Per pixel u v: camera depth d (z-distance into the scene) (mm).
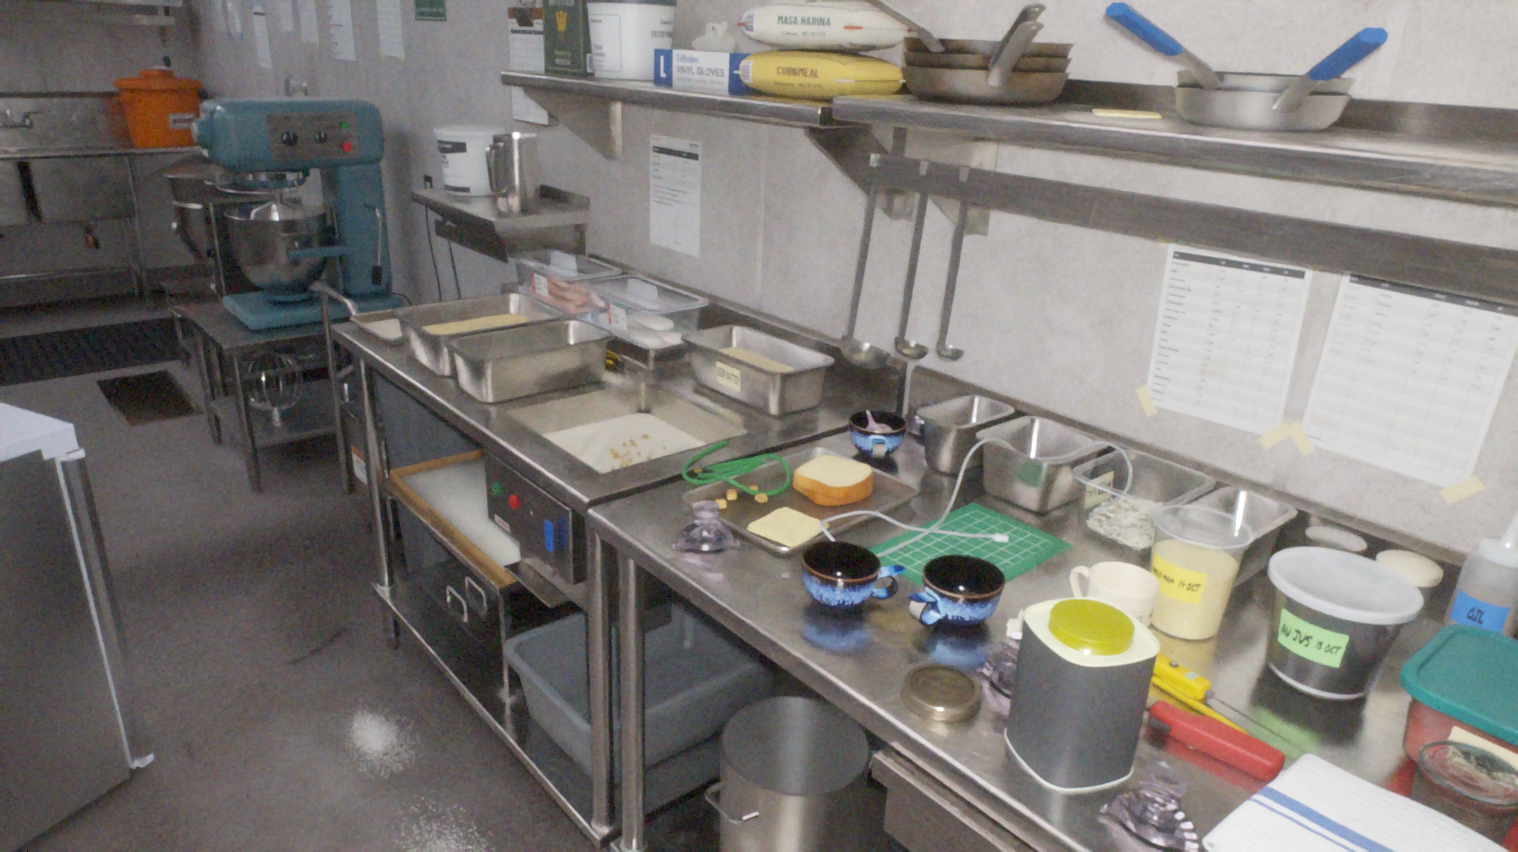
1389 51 1279
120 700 2174
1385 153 1023
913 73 1520
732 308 2353
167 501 3521
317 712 2485
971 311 1884
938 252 1915
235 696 2531
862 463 1646
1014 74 1442
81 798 2122
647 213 2641
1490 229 1238
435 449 2738
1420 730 1034
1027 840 978
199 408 4351
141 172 5648
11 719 1957
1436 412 1322
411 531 2889
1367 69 1303
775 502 1592
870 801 1914
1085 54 1600
